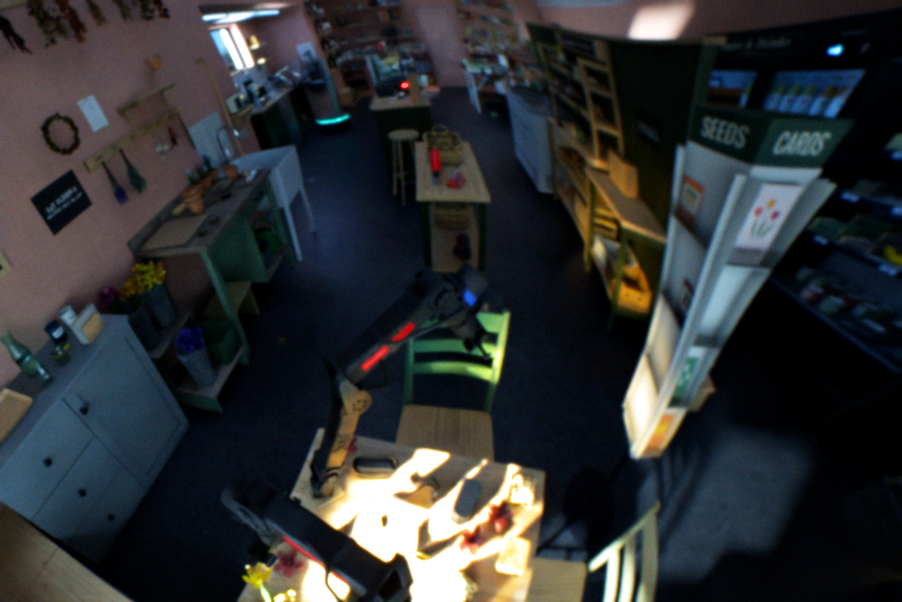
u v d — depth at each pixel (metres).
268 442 1.940
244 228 2.340
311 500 0.900
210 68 2.691
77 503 1.681
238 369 2.437
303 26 4.633
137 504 2.038
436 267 1.731
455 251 1.696
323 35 5.096
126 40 2.013
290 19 4.645
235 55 5.118
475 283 0.487
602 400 0.871
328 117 4.962
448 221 1.851
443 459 0.773
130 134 2.146
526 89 1.651
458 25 3.440
